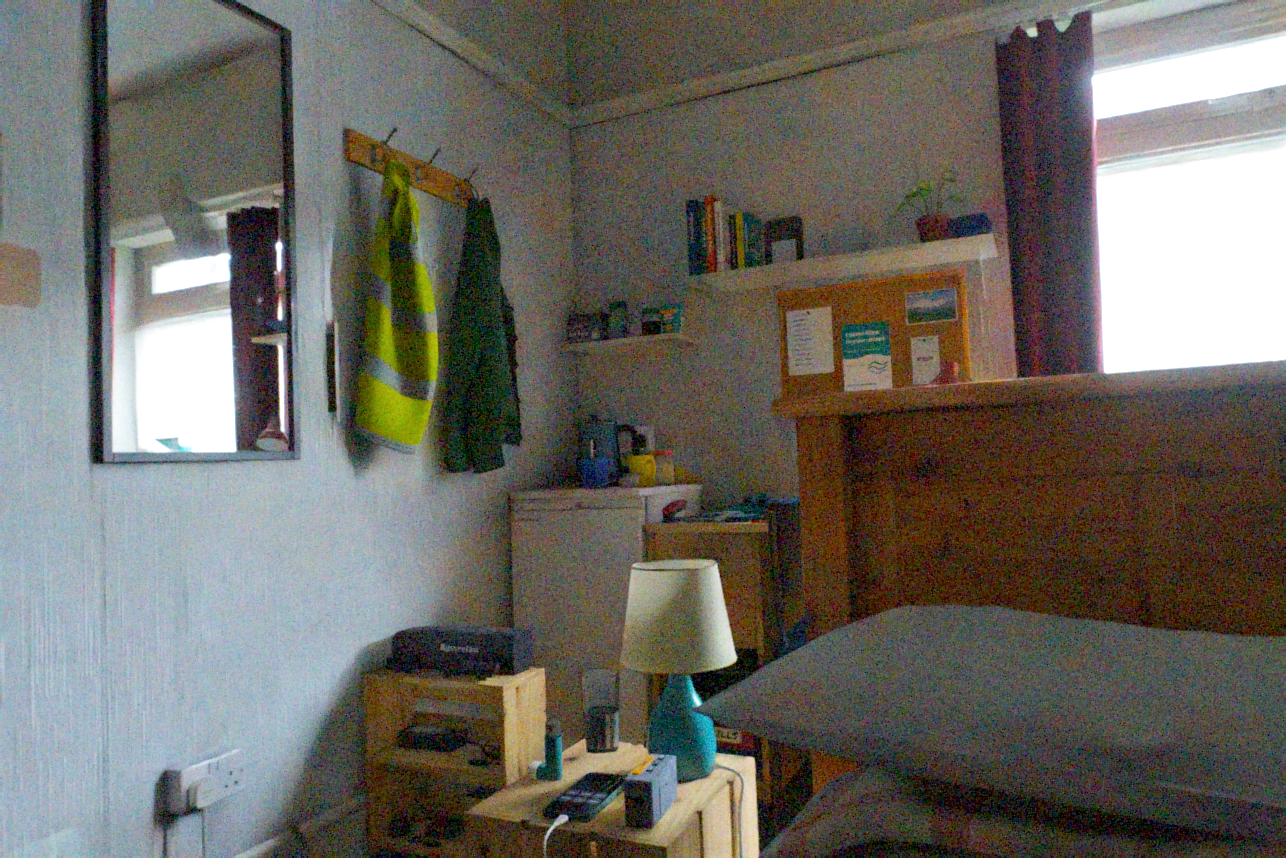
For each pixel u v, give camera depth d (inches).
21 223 57.62
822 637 36.74
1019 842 27.00
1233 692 25.64
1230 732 24.10
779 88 111.74
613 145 122.17
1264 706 24.58
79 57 61.72
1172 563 42.06
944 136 102.73
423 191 94.93
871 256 97.39
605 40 123.11
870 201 106.35
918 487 48.63
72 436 59.85
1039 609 45.35
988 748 27.17
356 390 84.43
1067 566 44.71
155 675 64.33
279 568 75.01
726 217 108.10
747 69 112.58
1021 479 45.90
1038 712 26.99
